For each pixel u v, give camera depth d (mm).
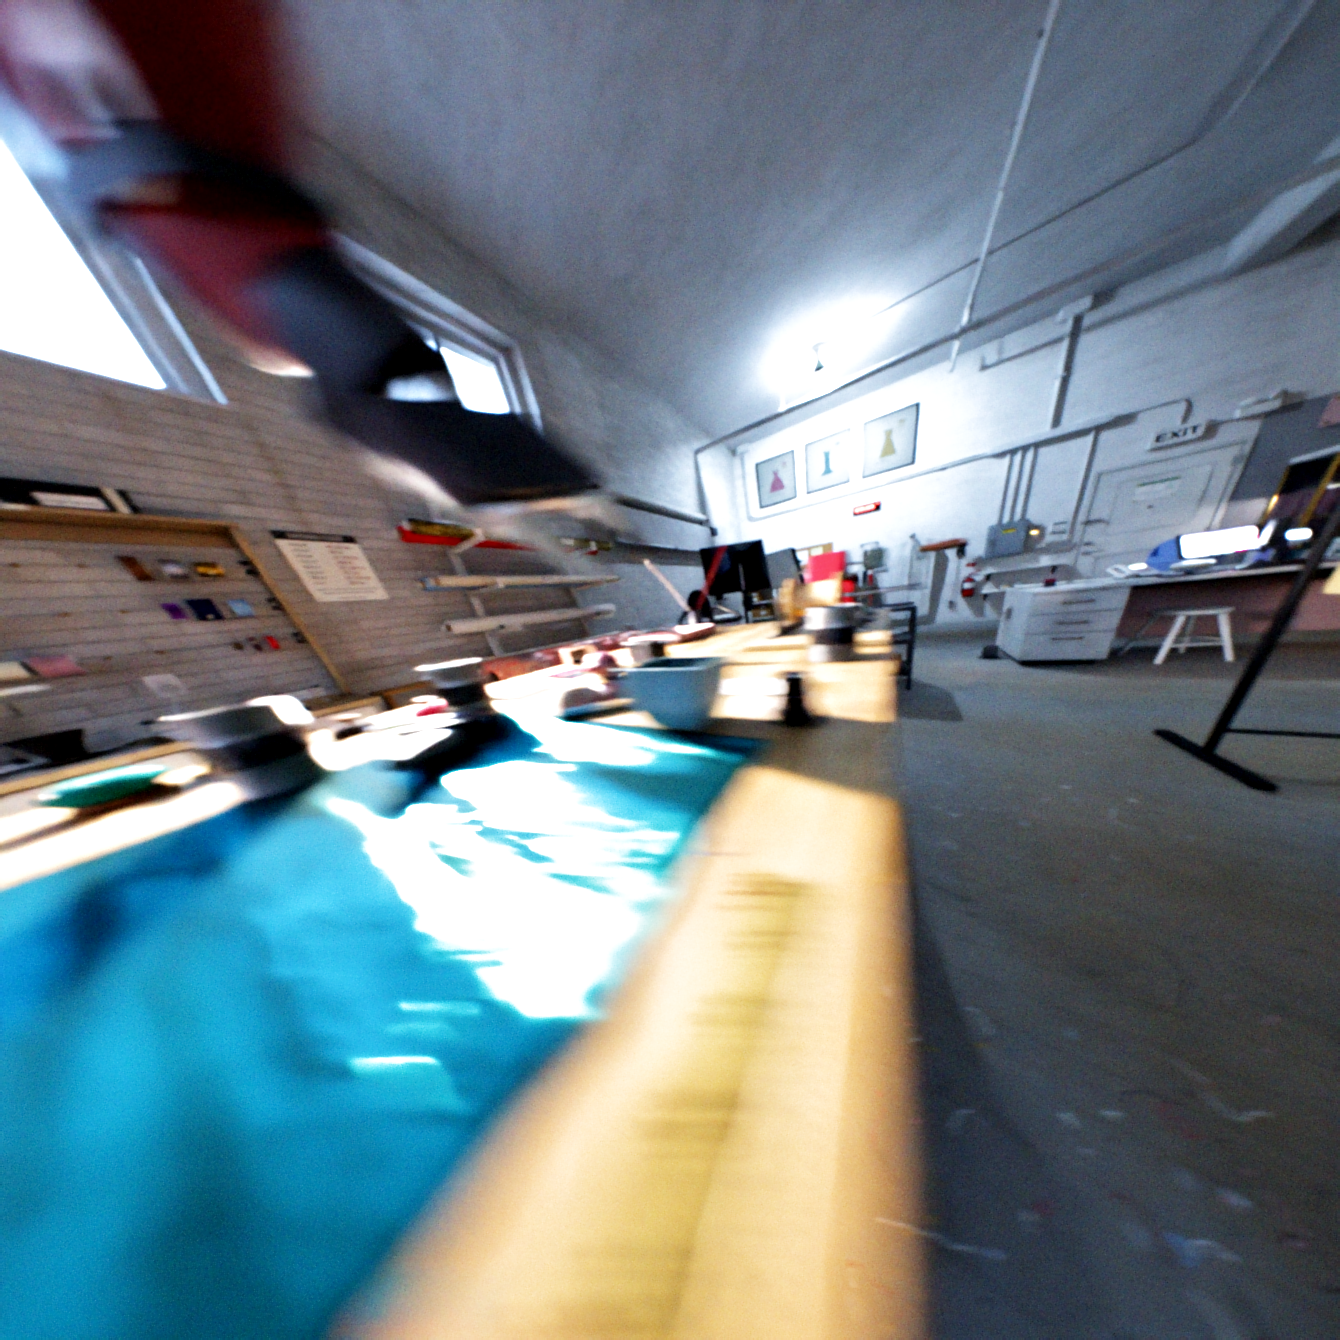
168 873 208
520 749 335
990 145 1902
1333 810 923
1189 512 3453
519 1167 76
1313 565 925
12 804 821
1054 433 3612
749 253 2311
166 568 1182
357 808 259
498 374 2417
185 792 352
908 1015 622
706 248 2238
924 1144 480
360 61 1340
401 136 1553
